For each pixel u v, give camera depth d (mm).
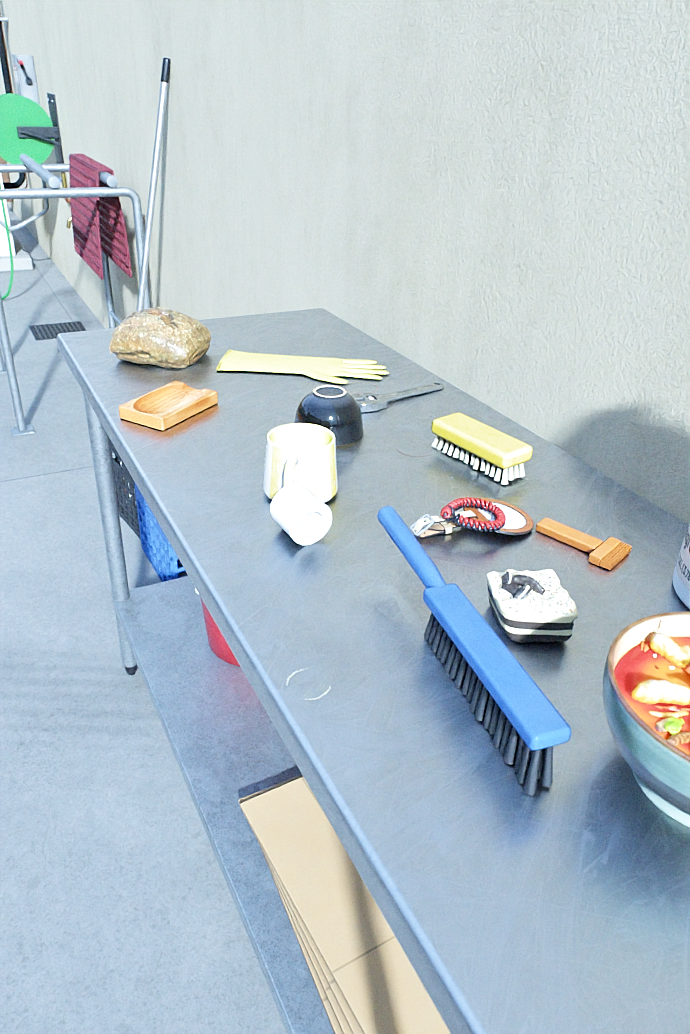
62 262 5503
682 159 902
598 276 1054
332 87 1591
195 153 2443
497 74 1149
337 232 1702
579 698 684
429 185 1359
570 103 1035
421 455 1108
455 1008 457
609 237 1023
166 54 2498
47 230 5857
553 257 1123
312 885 1176
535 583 748
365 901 1157
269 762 1426
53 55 4214
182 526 911
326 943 1099
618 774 611
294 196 1860
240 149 2103
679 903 516
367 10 1420
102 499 1689
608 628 774
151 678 1608
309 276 1877
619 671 605
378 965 1074
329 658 717
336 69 1562
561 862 540
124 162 3288
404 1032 1001
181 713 1525
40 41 4480
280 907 1180
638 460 1058
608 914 507
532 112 1101
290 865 1204
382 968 1071
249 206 2130
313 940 1105
